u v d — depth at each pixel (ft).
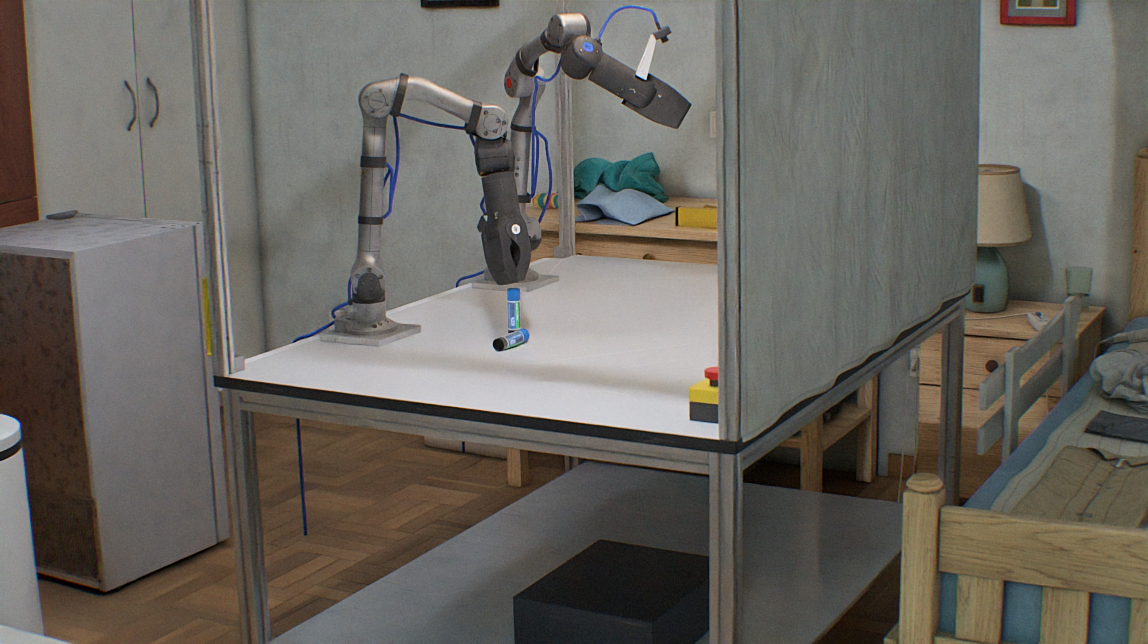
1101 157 14.068
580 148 16.552
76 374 12.673
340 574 13.472
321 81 17.943
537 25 16.517
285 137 18.330
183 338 13.535
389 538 14.306
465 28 16.929
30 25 15.468
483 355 10.165
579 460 13.712
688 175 16.033
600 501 12.776
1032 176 14.400
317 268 18.462
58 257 12.530
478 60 16.928
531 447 8.870
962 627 8.454
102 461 12.855
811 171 8.780
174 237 13.345
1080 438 10.403
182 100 17.451
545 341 10.493
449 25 17.015
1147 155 13.645
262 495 15.540
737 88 7.931
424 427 9.194
